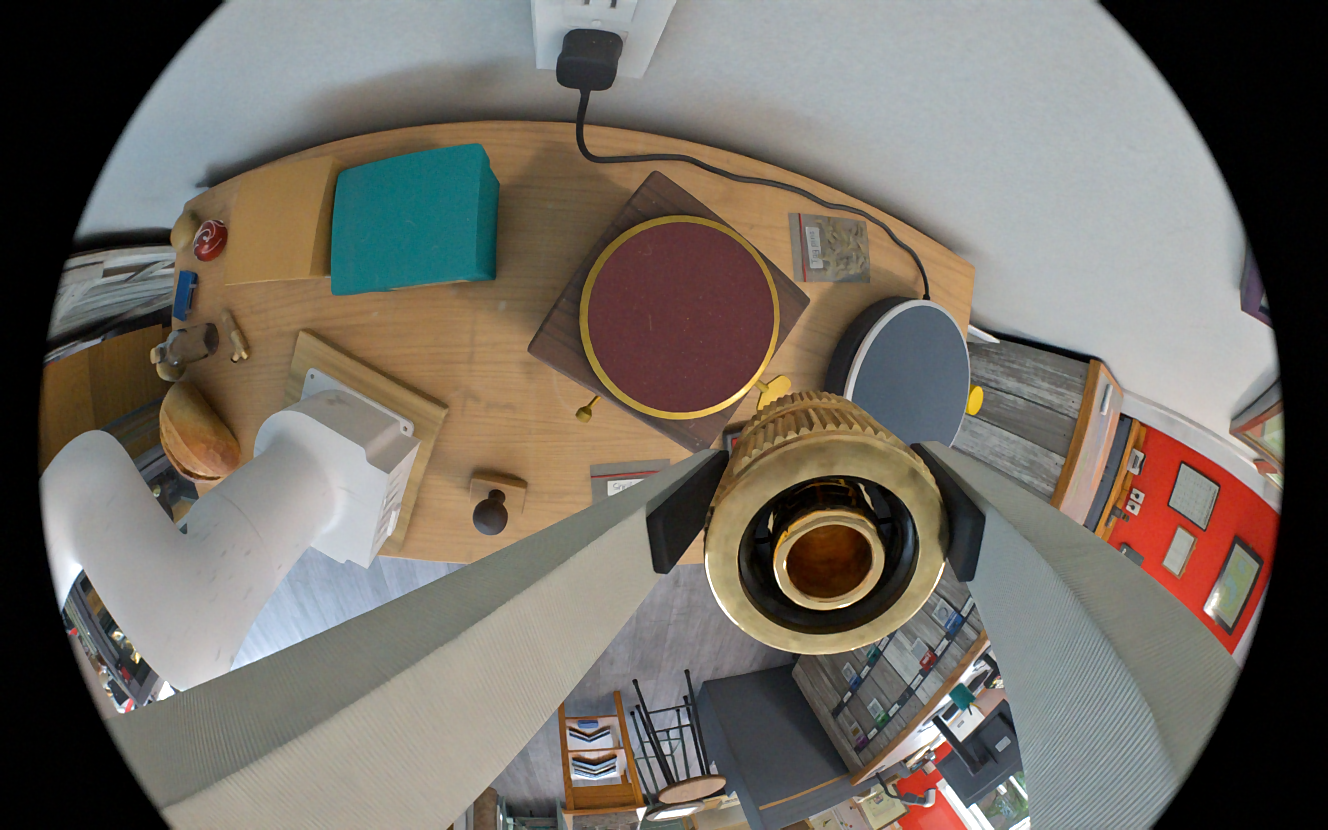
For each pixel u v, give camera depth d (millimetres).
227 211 159
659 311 228
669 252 216
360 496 234
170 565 61
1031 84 64
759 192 305
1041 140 104
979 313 755
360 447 223
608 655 1648
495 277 283
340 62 97
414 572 1273
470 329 295
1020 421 821
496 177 252
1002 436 890
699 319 235
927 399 374
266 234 146
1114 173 69
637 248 211
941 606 1050
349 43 82
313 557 1137
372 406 275
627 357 234
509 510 341
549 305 305
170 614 50
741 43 142
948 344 355
